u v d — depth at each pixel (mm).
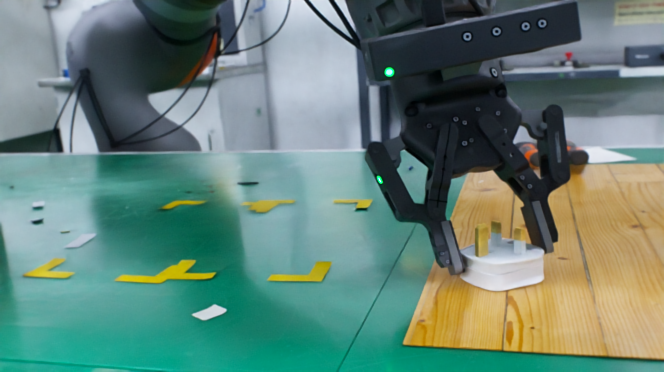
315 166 902
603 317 401
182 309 452
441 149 466
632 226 568
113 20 1097
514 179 489
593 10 2758
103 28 1092
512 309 419
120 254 576
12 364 390
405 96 473
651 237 538
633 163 812
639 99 2851
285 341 397
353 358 372
